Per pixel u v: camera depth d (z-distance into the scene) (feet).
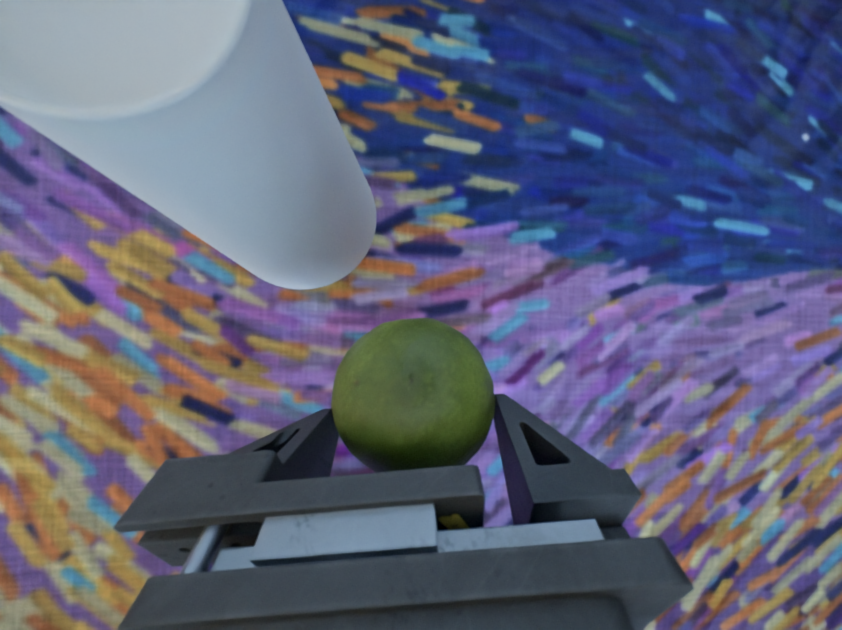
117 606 0.486
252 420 0.511
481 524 0.236
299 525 0.209
